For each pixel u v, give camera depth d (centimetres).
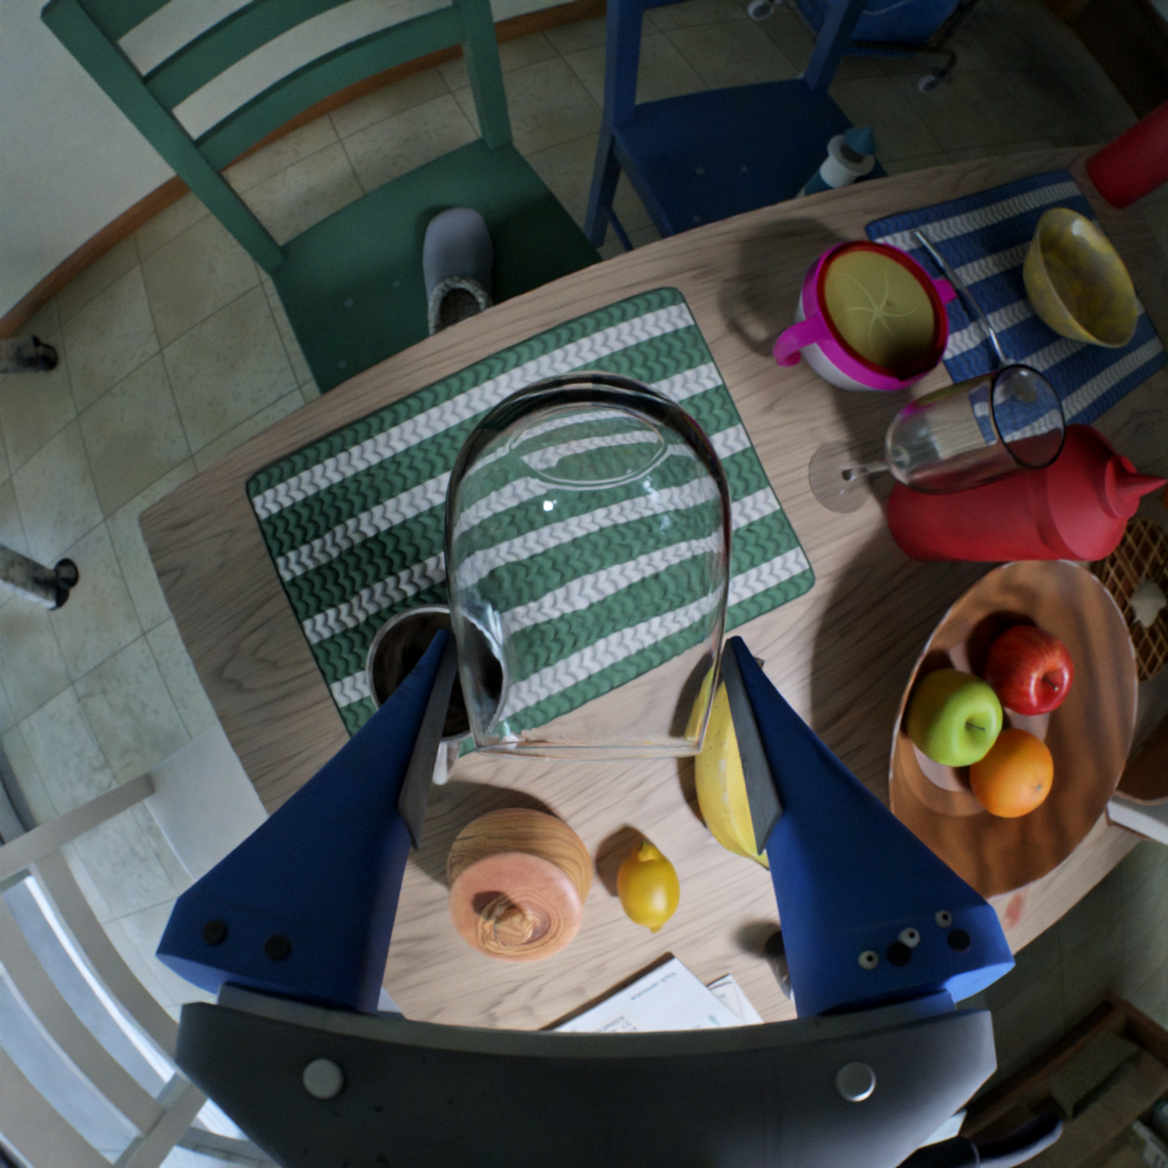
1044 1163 95.1
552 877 35.7
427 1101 5.6
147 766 114.6
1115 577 43.8
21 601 111.6
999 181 44.1
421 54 49.9
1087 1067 110.7
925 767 44.3
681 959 44.4
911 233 43.4
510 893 35.5
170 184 104.6
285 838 9.2
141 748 114.4
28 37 44.9
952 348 43.9
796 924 9.0
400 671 38.2
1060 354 44.5
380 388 42.1
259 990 7.4
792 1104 5.6
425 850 43.2
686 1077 6.0
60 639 112.6
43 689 112.5
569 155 115.5
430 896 43.3
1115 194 42.9
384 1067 5.9
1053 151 44.4
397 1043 6.3
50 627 112.3
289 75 44.7
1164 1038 95.8
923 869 8.9
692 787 44.0
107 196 94.9
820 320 36.1
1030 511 27.5
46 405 110.6
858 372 36.9
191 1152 46.4
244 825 71.4
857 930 8.0
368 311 70.5
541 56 114.2
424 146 113.8
